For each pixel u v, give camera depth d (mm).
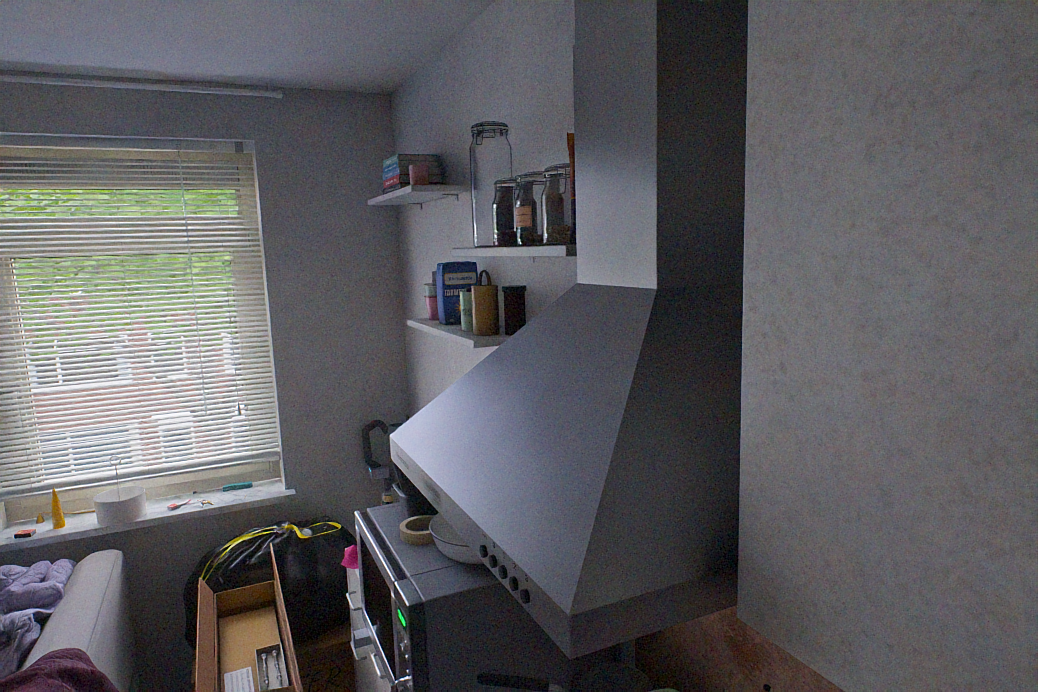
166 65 2219
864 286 439
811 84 462
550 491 674
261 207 2584
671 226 803
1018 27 344
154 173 2588
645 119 794
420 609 1224
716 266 839
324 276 2714
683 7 772
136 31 1876
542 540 630
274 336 2663
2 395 2373
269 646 2071
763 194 511
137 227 2562
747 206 528
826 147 456
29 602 2048
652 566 589
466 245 2092
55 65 2176
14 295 2428
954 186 381
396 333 2869
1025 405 358
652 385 713
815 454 489
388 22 1872
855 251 443
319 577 2506
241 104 2510
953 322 389
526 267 1709
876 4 414
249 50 2086
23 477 2420
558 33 1452
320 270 2705
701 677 1193
